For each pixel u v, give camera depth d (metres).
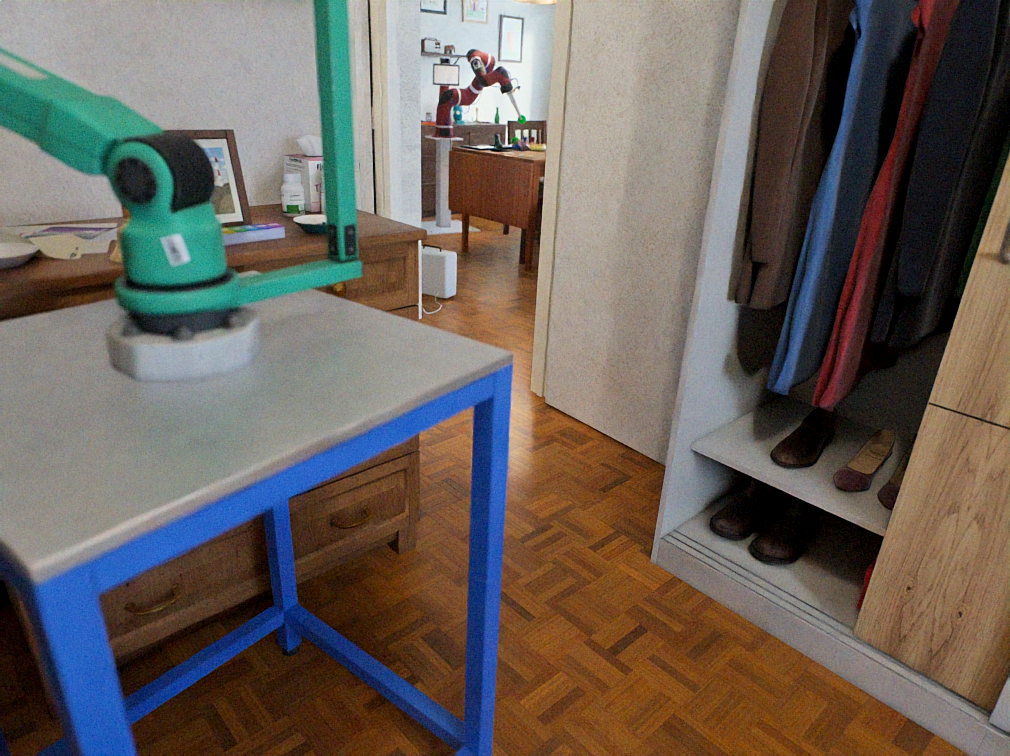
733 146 1.490
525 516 2.102
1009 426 1.241
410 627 1.659
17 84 0.730
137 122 0.780
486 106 7.032
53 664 0.537
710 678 1.556
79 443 0.656
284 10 1.658
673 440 1.763
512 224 4.663
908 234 1.322
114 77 1.470
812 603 1.669
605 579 1.850
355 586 1.782
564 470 2.360
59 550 0.513
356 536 1.746
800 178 1.592
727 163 1.496
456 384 0.841
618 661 1.589
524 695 1.490
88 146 0.734
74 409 0.720
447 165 5.805
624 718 1.447
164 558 0.582
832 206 1.464
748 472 1.713
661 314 2.265
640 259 2.281
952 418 1.307
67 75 1.414
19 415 0.702
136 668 1.511
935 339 1.783
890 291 1.397
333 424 0.714
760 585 1.714
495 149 4.754
